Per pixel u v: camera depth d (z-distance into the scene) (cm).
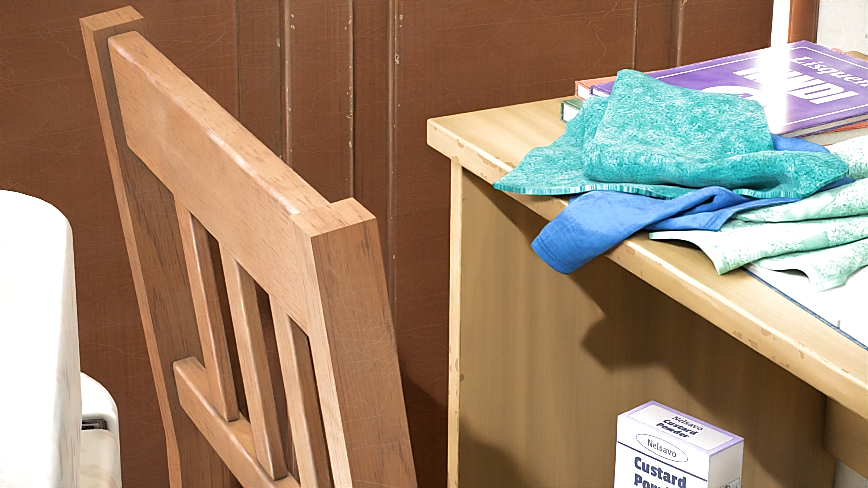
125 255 178.9
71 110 172.6
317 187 183.8
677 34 194.8
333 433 118.2
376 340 115.2
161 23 173.5
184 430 158.6
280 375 189.8
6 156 171.5
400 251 190.3
